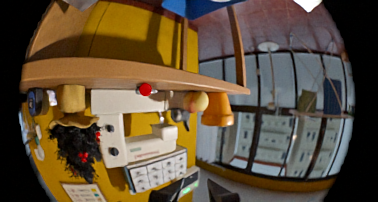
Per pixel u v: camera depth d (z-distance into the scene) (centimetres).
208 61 225.2
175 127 53.2
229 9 51.6
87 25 37.6
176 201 10.3
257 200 105.0
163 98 42.4
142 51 70.5
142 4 61.8
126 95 32.4
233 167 188.5
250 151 167.5
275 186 112.2
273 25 71.9
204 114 46.2
